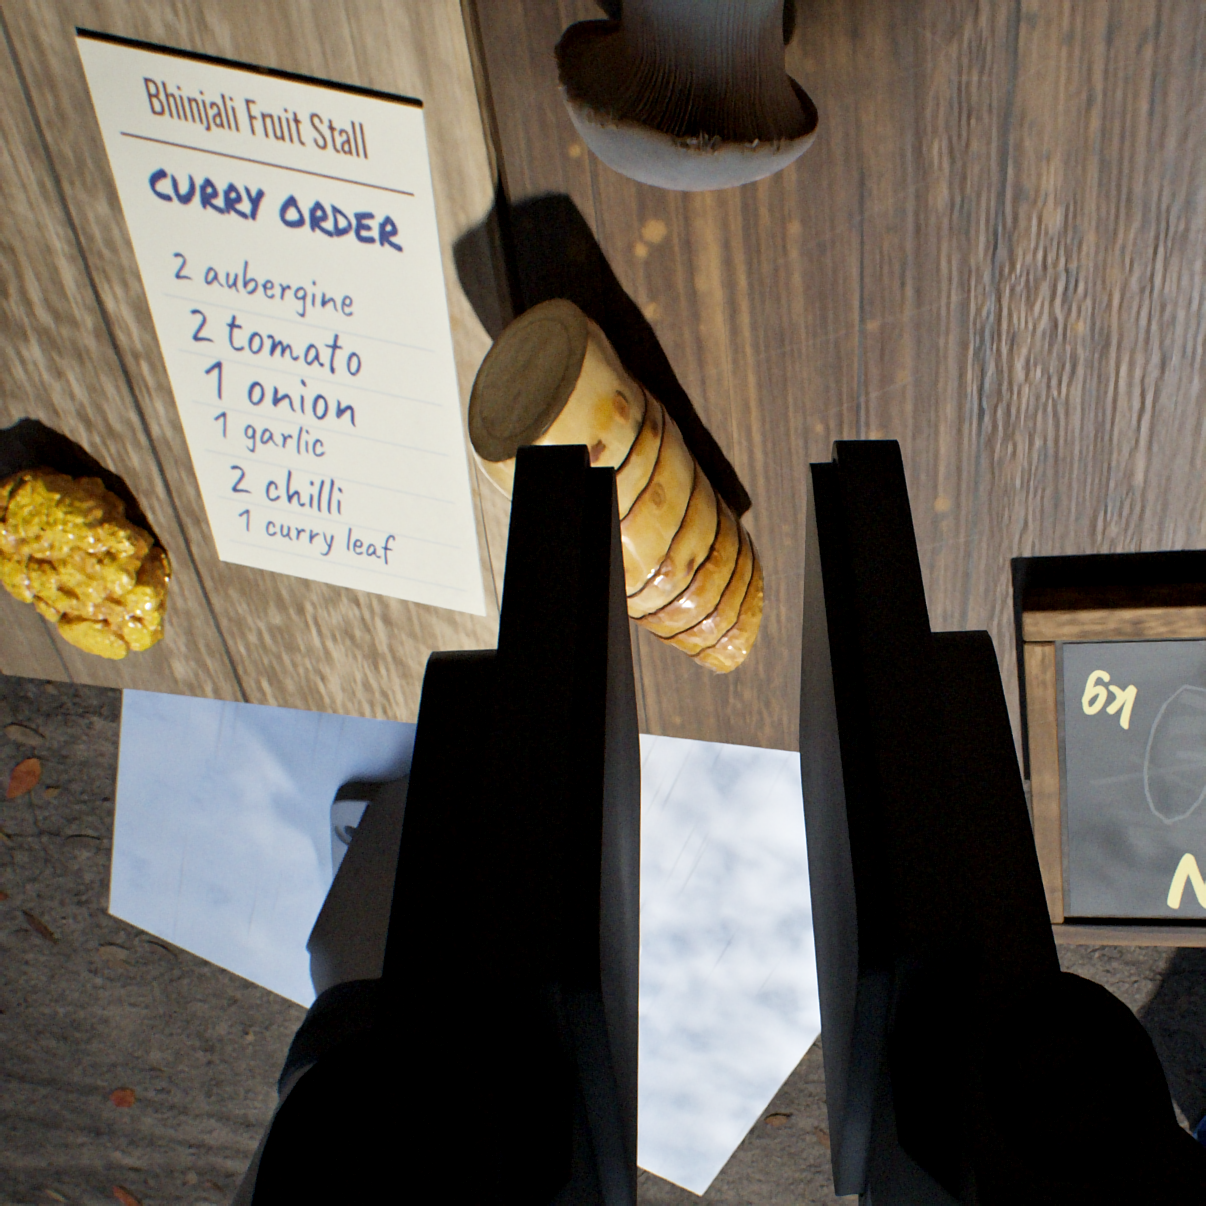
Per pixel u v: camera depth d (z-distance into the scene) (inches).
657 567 10.63
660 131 7.86
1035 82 9.13
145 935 75.50
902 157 9.58
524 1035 2.69
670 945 28.05
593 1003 2.73
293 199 10.39
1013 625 12.05
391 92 9.83
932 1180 2.75
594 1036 2.82
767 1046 29.83
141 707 25.77
